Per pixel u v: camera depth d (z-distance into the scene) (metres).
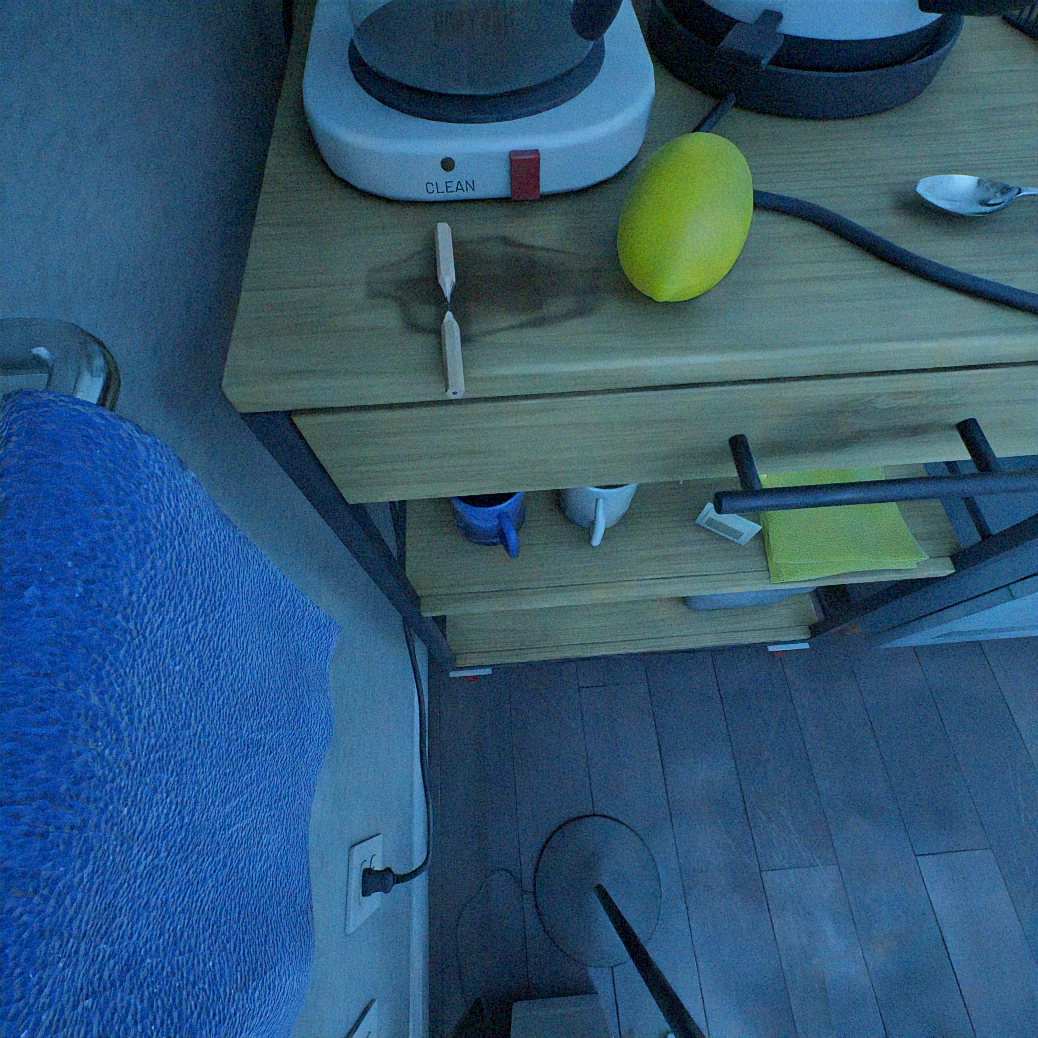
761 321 0.239
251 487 0.376
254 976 0.174
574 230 0.265
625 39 0.279
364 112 0.252
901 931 0.821
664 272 0.212
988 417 0.291
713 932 0.822
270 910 0.199
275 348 0.233
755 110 0.305
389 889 0.532
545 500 0.615
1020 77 0.322
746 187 0.207
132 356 0.262
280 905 0.207
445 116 0.247
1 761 0.105
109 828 0.122
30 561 0.118
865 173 0.283
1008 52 0.334
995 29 0.346
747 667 0.991
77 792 0.114
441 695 0.973
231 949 0.169
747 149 0.293
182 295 0.308
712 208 0.200
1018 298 0.237
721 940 0.817
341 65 0.270
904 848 0.868
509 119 0.248
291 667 0.236
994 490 0.273
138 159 0.278
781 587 0.581
